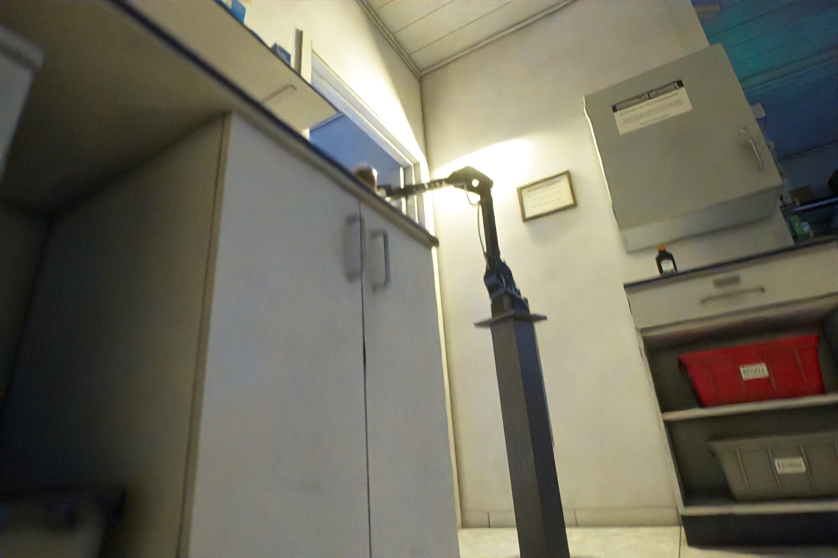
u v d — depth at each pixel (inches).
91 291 29.04
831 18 117.89
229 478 20.75
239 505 20.84
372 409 31.77
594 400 80.33
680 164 73.18
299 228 29.64
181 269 24.45
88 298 28.97
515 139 104.72
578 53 102.99
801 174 175.40
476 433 89.22
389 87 106.22
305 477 24.81
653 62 93.26
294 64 73.97
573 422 80.99
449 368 96.23
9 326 32.40
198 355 21.81
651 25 95.91
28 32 21.08
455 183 63.32
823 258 56.13
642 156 76.70
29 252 34.64
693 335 68.17
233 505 20.58
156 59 23.18
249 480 21.66
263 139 28.62
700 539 55.81
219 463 20.50
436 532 35.04
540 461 51.01
